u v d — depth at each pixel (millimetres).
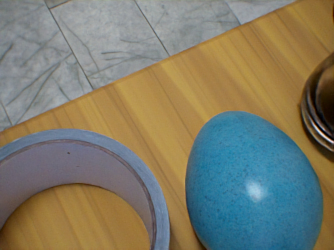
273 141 257
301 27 350
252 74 336
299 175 250
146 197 252
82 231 295
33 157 269
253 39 346
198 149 268
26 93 1244
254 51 343
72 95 1244
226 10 1345
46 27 1318
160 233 245
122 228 296
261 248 243
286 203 242
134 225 297
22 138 263
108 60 1283
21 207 300
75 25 1322
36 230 295
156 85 332
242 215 243
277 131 266
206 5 1350
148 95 329
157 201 251
